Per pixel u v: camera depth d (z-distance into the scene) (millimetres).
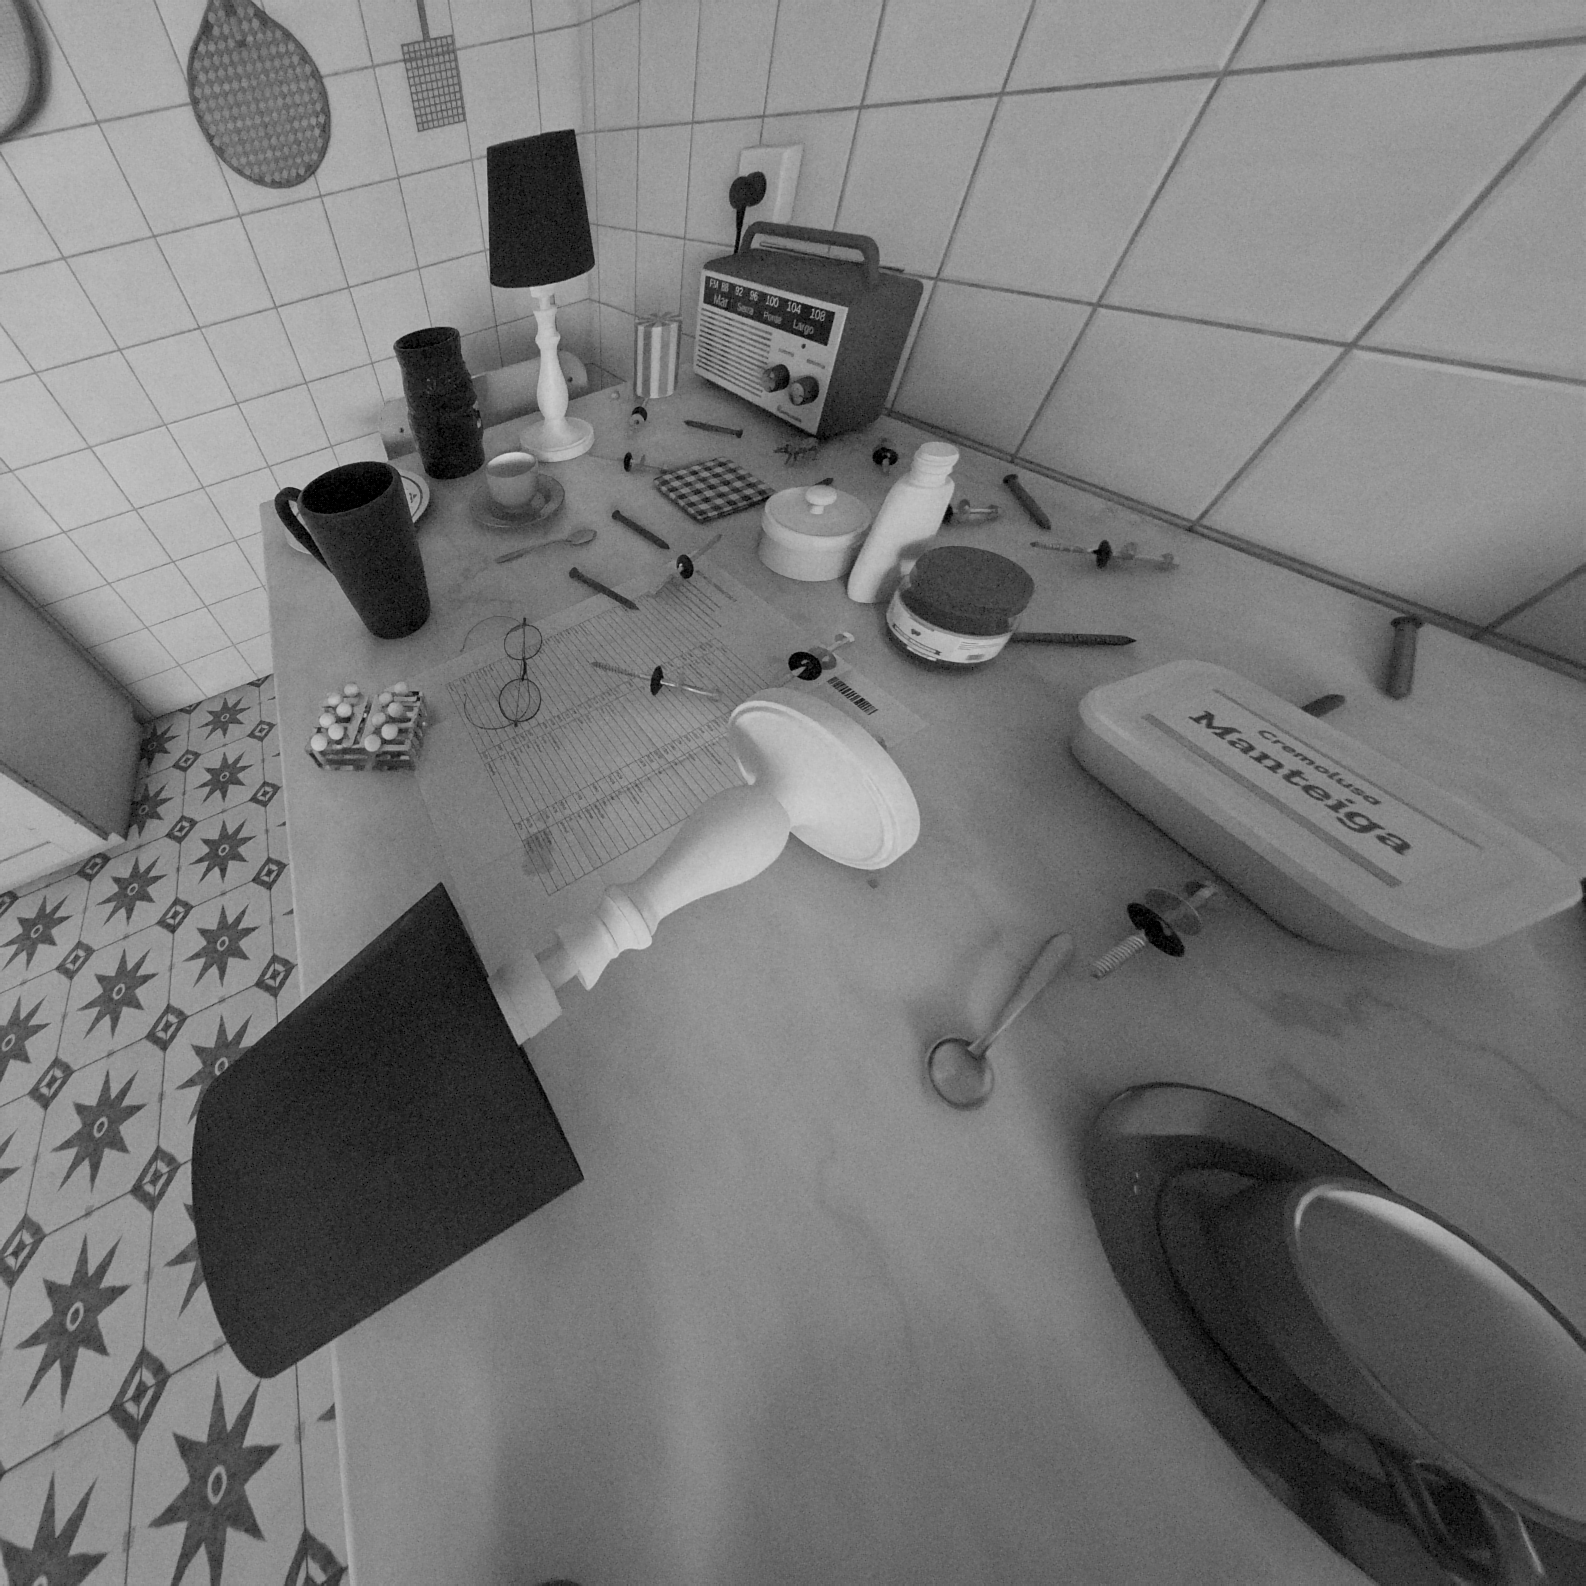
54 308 938
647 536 557
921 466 374
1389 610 373
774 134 699
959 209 546
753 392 703
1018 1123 232
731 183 787
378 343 1160
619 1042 273
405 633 508
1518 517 338
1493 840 237
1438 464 356
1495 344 325
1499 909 219
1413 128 325
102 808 1191
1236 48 370
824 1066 254
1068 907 283
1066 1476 176
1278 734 282
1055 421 536
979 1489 176
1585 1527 132
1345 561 404
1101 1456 177
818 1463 184
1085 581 433
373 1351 216
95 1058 954
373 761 419
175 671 1465
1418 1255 173
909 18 528
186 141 876
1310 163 360
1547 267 304
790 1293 210
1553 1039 225
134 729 1465
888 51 554
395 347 632
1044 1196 217
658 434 721
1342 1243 186
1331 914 241
